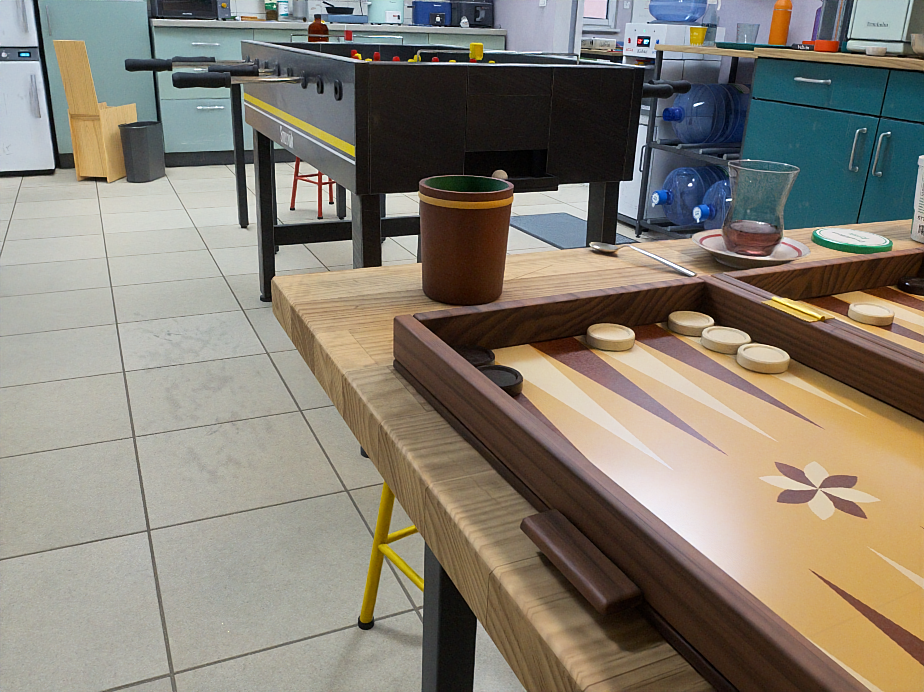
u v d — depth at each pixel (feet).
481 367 1.485
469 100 5.365
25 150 15.305
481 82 5.354
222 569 4.787
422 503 1.223
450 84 5.269
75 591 4.545
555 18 16.961
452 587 2.305
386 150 5.252
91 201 13.712
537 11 17.541
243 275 10.136
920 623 0.910
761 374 1.566
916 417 1.412
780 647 0.749
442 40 18.201
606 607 0.901
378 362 1.611
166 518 5.244
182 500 5.445
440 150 5.410
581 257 2.390
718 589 0.823
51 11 15.188
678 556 0.873
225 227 12.349
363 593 4.639
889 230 2.897
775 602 0.938
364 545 5.063
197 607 4.470
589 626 0.926
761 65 9.768
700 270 2.311
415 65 5.125
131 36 15.922
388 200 14.569
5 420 6.384
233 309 8.973
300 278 2.101
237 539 5.067
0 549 4.864
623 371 1.555
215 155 17.242
